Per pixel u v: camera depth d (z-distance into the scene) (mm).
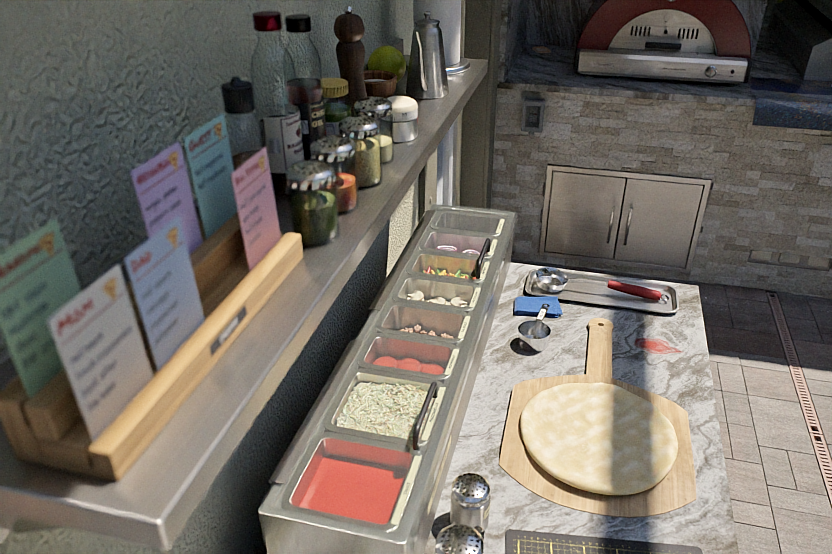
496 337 1541
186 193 668
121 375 533
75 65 634
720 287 3424
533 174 3398
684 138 3128
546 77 3248
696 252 3392
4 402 497
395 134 1106
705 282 3459
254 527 1163
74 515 500
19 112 579
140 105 731
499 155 3399
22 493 504
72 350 479
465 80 1423
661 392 1382
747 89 3076
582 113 3193
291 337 667
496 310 1618
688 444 1244
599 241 3483
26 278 489
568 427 1275
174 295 591
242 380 611
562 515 1125
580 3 3644
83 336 489
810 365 2901
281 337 665
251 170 700
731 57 3094
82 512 496
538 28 3760
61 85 620
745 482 2361
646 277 3508
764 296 3354
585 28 3190
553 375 1428
